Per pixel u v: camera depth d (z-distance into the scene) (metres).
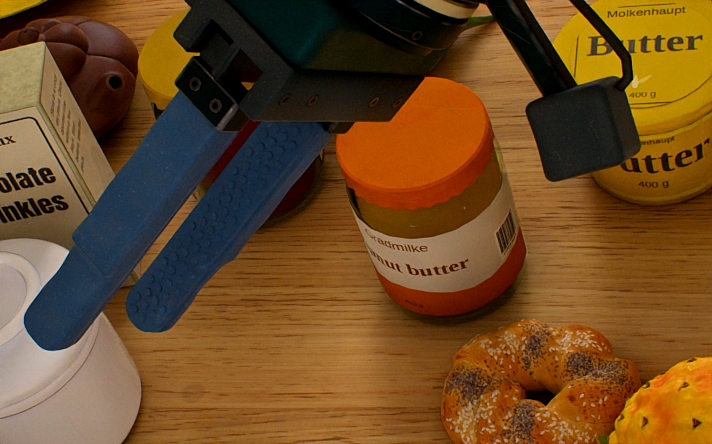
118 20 1.075
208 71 0.482
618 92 0.469
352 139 0.802
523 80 0.952
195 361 0.879
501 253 0.826
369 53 0.487
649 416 0.702
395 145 0.793
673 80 0.822
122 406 0.842
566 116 0.462
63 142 0.838
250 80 0.491
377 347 0.856
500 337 0.808
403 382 0.838
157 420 0.860
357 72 0.496
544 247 0.871
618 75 0.833
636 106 0.817
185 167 0.488
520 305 0.851
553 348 0.796
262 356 0.870
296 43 0.461
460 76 0.967
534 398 0.813
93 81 0.976
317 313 0.880
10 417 0.795
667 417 0.694
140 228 0.497
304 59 0.463
